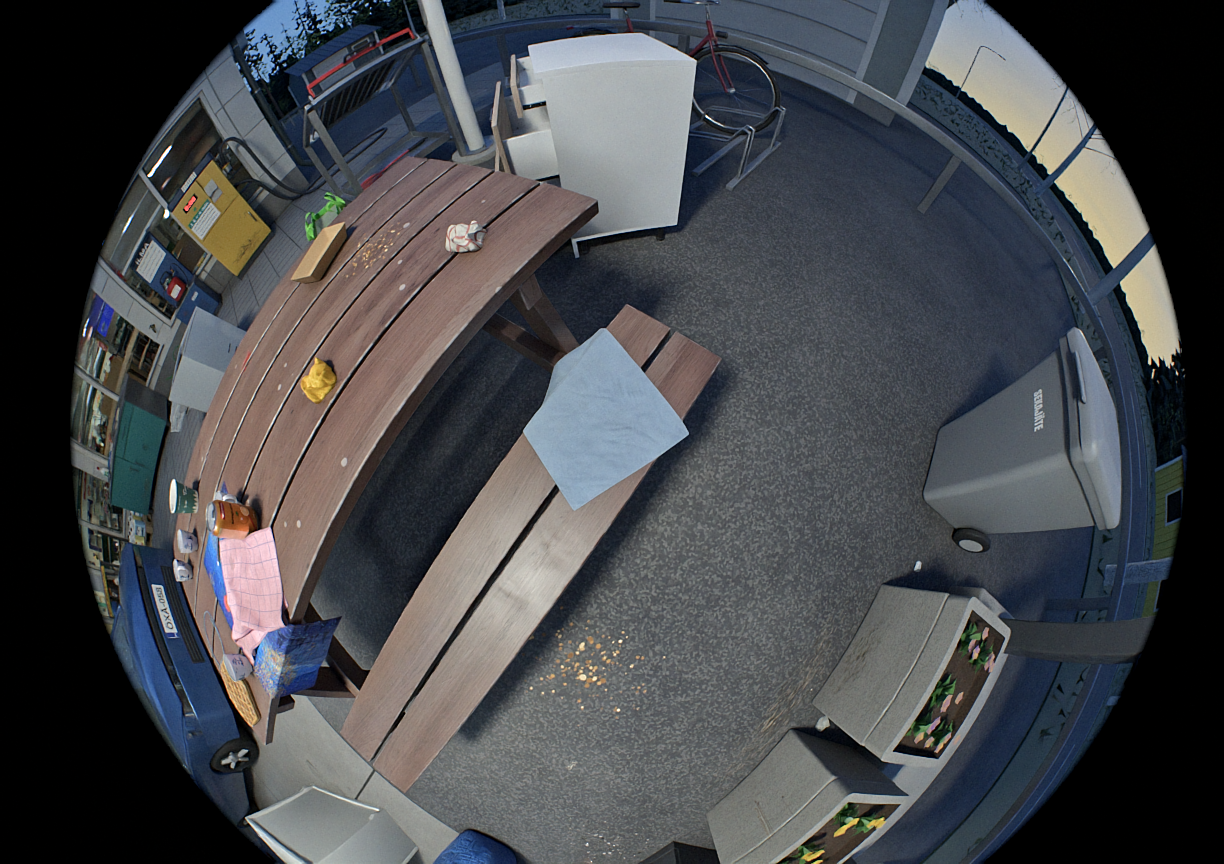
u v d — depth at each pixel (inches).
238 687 9.24
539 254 19.70
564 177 37.67
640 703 35.72
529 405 46.68
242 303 58.95
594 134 32.07
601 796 30.71
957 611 22.21
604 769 32.41
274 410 16.83
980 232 64.90
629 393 28.81
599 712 35.34
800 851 14.20
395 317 18.54
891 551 40.16
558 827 28.08
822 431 45.30
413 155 56.83
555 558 25.31
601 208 44.68
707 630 38.47
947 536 40.07
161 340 36.99
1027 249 69.07
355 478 15.60
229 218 42.95
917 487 42.61
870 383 47.38
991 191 82.48
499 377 47.91
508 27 62.58
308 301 19.50
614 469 27.10
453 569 24.93
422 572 40.32
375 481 43.76
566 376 29.28
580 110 28.23
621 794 30.86
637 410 28.40
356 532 41.54
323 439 16.17
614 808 29.88
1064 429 14.90
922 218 62.06
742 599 39.45
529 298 21.80
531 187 21.46
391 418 16.48
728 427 45.58
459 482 43.82
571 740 33.92
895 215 60.93
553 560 25.27
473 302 18.35
